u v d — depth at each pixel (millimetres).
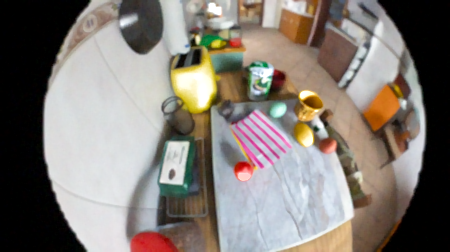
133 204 213
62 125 71
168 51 493
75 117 101
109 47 162
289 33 2930
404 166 671
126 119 243
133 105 272
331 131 440
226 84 643
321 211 287
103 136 169
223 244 259
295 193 326
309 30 2522
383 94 993
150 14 224
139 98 299
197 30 684
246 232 276
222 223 290
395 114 865
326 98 1689
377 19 575
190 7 581
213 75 493
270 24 3708
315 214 285
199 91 450
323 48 1987
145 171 293
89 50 107
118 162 201
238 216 300
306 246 255
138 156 275
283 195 326
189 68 398
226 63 808
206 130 491
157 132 390
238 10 3228
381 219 608
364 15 841
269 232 272
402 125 784
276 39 3006
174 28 384
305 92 433
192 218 321
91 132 139
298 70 2092
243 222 291
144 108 323
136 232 184
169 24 367
